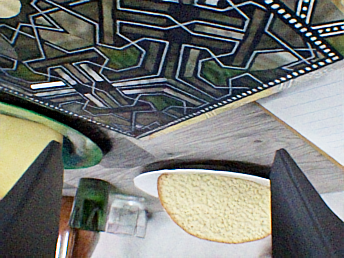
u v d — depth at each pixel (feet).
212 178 1.564
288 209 0.307
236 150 1.383
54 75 0.488
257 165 1.536
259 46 0.377
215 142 1.323
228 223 1.533
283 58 0.392
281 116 1.024
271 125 1.124
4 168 1.172
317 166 1.468
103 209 3.394
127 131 0.664
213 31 0.363
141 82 0.483
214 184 1.560
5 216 0.245
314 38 0.350
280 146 1.292
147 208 2.987
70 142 1.384
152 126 0.627
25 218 0.260
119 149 1.531
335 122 1.017
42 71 0.480
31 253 0.272
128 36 0.387
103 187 2.363
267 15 0.329
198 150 1.441
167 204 1.518
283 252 0.313
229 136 1.252
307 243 0.264
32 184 0.281
